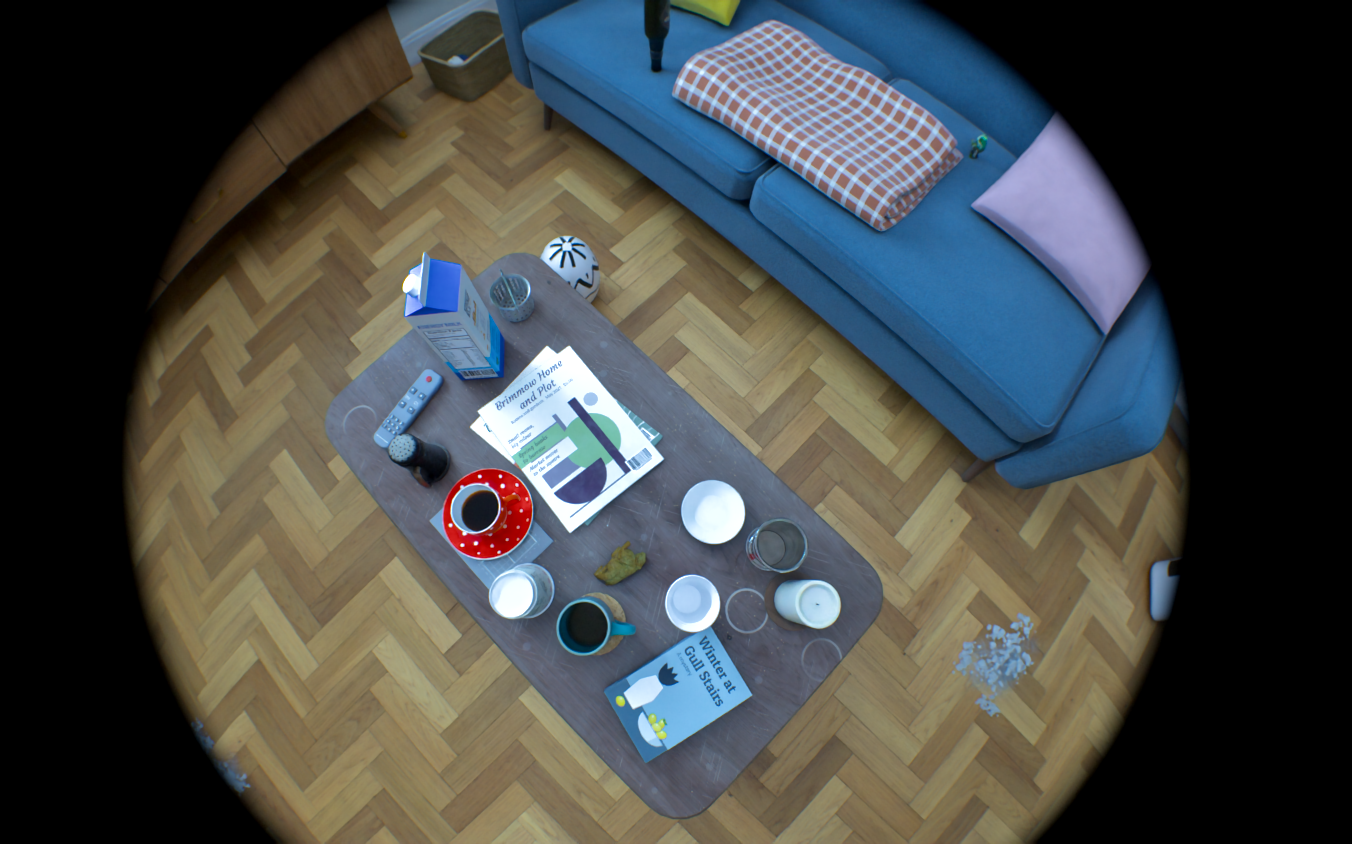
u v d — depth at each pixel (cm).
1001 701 112.2
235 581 115.9
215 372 130.7
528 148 152.1
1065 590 119.4
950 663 114.7
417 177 148.8
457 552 78.2
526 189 147.5
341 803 103.4
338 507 121.6
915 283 92.3
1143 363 73.0
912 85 108.3
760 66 98.4
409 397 83.5
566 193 147.2
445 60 157.0
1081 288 87.5
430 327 67.4
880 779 107.7
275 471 123.6
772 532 79.8
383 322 135.1
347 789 104.4
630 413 84.6
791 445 128.0
